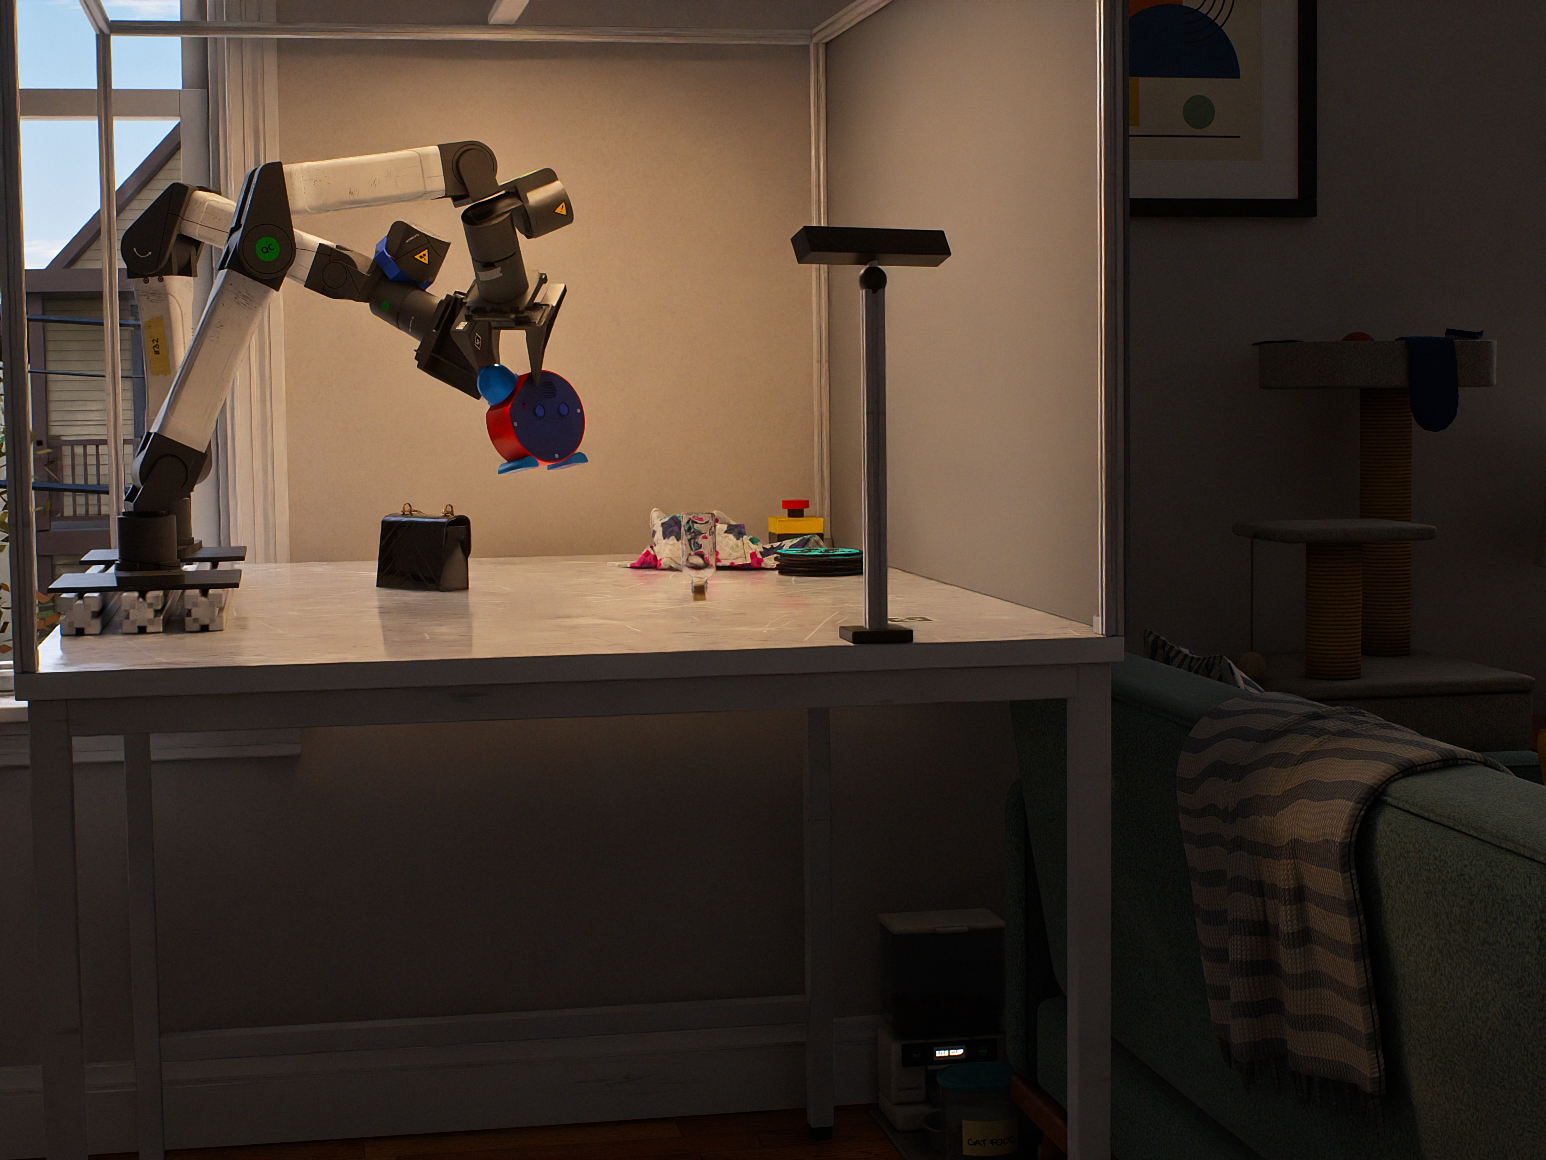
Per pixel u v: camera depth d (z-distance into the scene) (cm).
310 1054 372.4
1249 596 396.3
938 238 239.1
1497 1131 197.5
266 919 370.4
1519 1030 190.8
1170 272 389.8
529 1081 378.3
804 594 290.6
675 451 376.9
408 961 375.0
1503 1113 195.8
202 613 254.3
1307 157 390.2
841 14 341.9
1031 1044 336.1
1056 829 310.4
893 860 388.3
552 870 378.1
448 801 374.3
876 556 237.5
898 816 387.9
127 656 231.9
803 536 354.4
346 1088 373.0
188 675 222.1
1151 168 386.6
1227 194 389.3
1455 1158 205.4
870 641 235.4
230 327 266.6
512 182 277.4
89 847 364.7
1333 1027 222.4
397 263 295.4
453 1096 376.2
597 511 375.3
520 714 229.3
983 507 286.6
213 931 369.0
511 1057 377.7
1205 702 264.1
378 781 372.1
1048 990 335.1
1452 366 363.4
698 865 382.4
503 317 280.8
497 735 375.0
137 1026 349.6
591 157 371.2
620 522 376.1
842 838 386.5
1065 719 299.3
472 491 371.5
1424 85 395.6
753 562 328.9
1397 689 354.5
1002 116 274.7
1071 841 243.0
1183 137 387.3
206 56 371.5
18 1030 364.7
